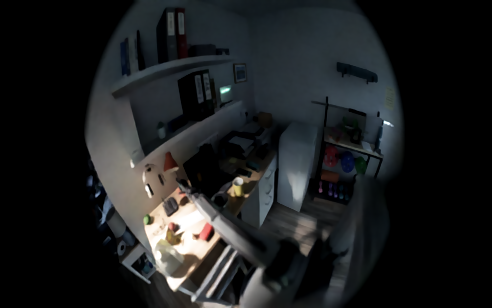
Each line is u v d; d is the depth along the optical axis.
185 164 0.907
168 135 0.774
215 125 1.397
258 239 0.415
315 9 0.887
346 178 1.501
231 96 1.326
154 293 0.611
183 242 0.616
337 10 0.701
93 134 0.306
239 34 1.425
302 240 1.160
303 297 0.278
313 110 1.539
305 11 0.984
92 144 0.302
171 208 0.811
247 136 1.475
